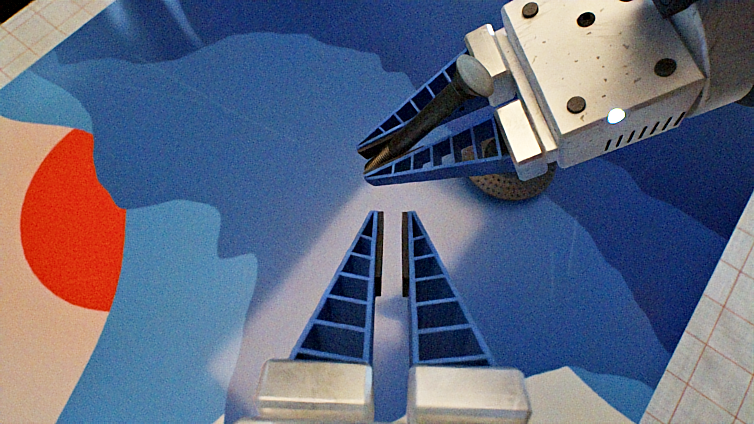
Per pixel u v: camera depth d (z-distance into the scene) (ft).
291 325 1.424
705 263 1.461
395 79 1.789
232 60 1.853
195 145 1.698
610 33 0.472
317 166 1.646
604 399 1.313
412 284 0.398
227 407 1.336
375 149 0.649
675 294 1.425
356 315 0.395
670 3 0.401
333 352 0.390
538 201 1.565
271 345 1.402
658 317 1.399
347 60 1.835
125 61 1.869
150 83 1.820
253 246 1.532
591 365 1.350
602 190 1.573
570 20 0.495
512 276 1.464
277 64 1.838
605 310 1.412
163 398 1.351
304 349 0.342
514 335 1.391
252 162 1.661
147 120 1.749
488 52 0.559
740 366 1.338
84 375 1.384
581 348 1.370
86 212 1.602
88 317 1.454
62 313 1.462
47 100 1.802
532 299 1.433
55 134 1.737
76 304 1.472
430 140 1.674
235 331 1.422
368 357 0.334
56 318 1.456
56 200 1.625
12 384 1.381
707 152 1.619
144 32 1.928
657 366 1.344
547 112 0.490
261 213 1.579
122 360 1.398
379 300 1.447
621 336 1.380
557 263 1.476
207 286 1.482
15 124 1.761
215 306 1.456
